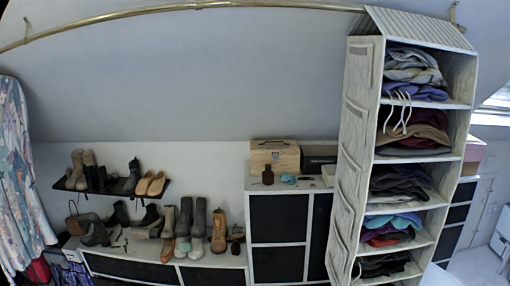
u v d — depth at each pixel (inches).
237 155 69.27
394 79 27.43
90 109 47.63
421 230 34.58
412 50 27.56
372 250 32.96
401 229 32.91
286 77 44.72
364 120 29.22
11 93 29.71
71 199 67.12
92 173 56.62
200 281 61.49
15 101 31.13
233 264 61.16
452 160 29.64
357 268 35.87
